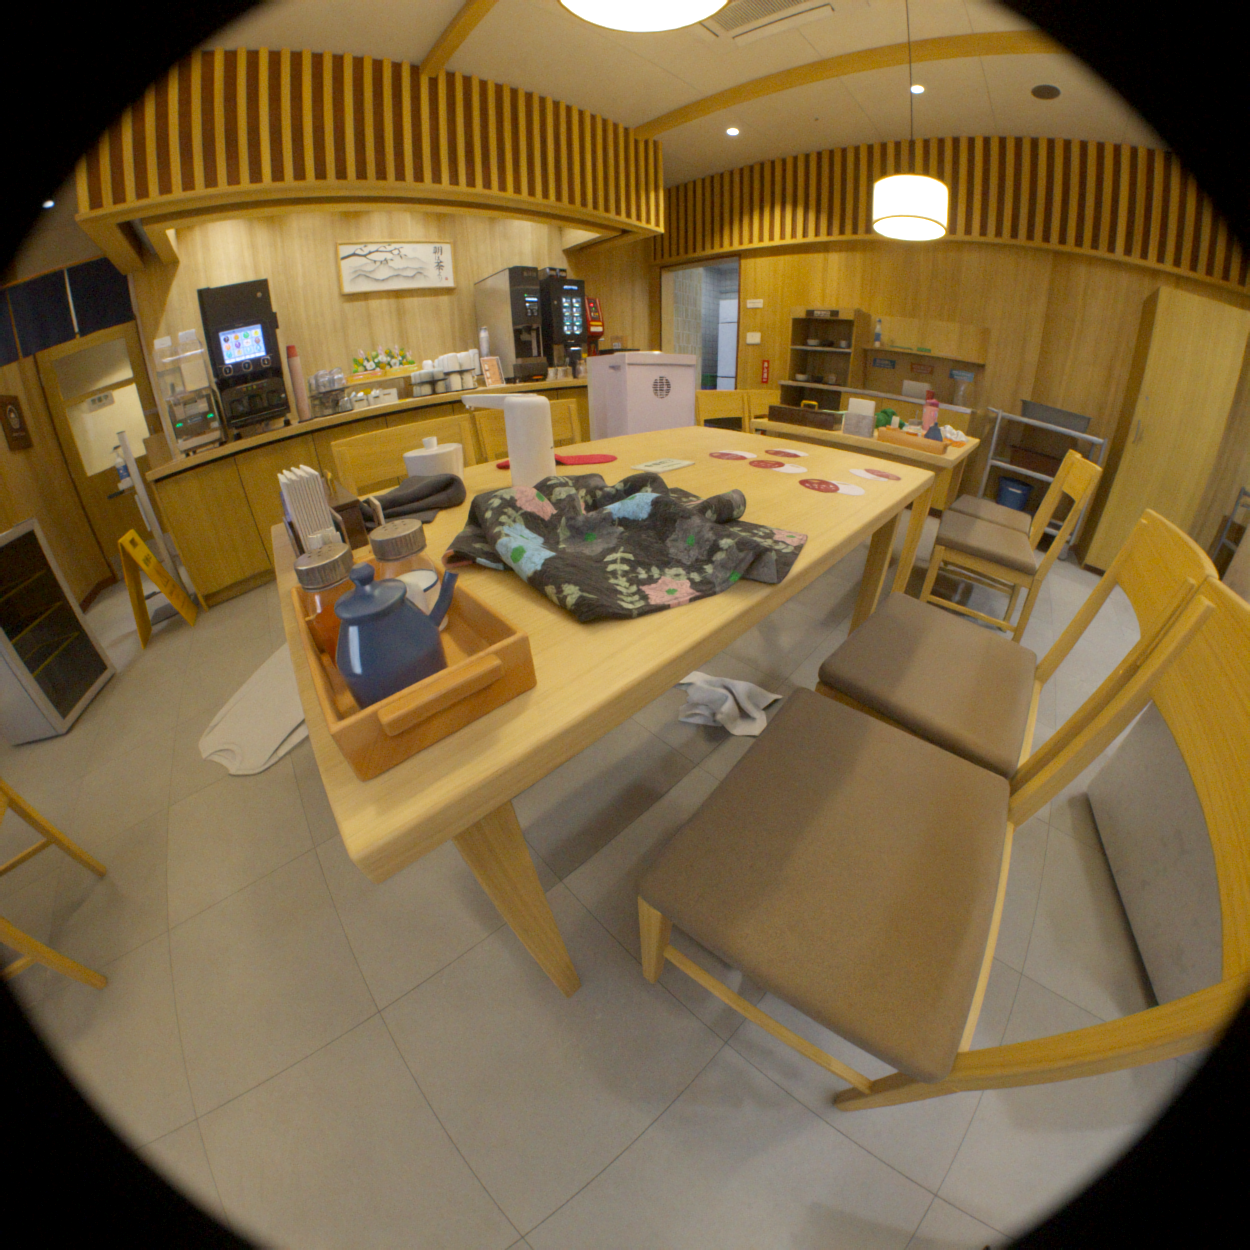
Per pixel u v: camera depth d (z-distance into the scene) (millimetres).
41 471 1587
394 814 183
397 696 197
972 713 590
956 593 1835
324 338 2417
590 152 2194
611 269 3794
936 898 362
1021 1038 437
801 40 1158
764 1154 388
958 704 611
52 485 1732
